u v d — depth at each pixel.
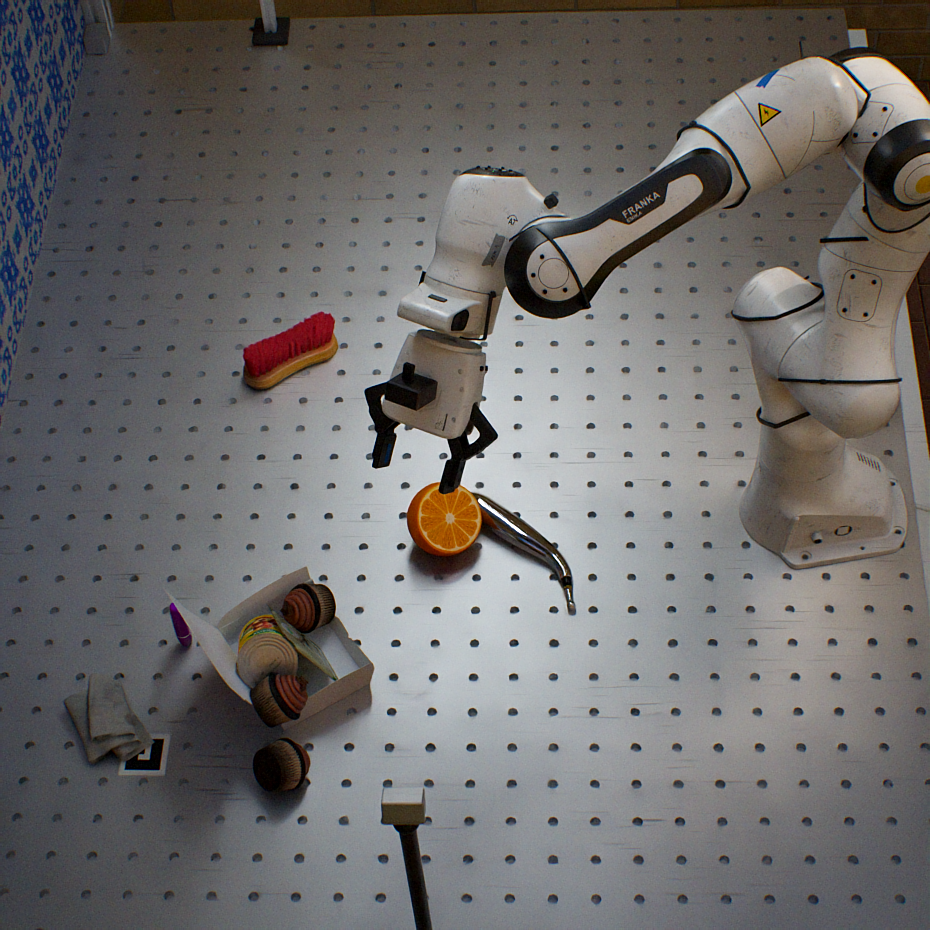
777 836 2.311
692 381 2.738
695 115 3.065
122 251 2.949
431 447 2.691
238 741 2.426
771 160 2.020
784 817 2.326
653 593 2.528
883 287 2.201
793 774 2.360
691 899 2.268
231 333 2.837
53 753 2.429
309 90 3.146
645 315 2.817
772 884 2.274
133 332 2.848
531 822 2.339
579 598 2.529
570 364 2.768
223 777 2.397
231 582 2.572
